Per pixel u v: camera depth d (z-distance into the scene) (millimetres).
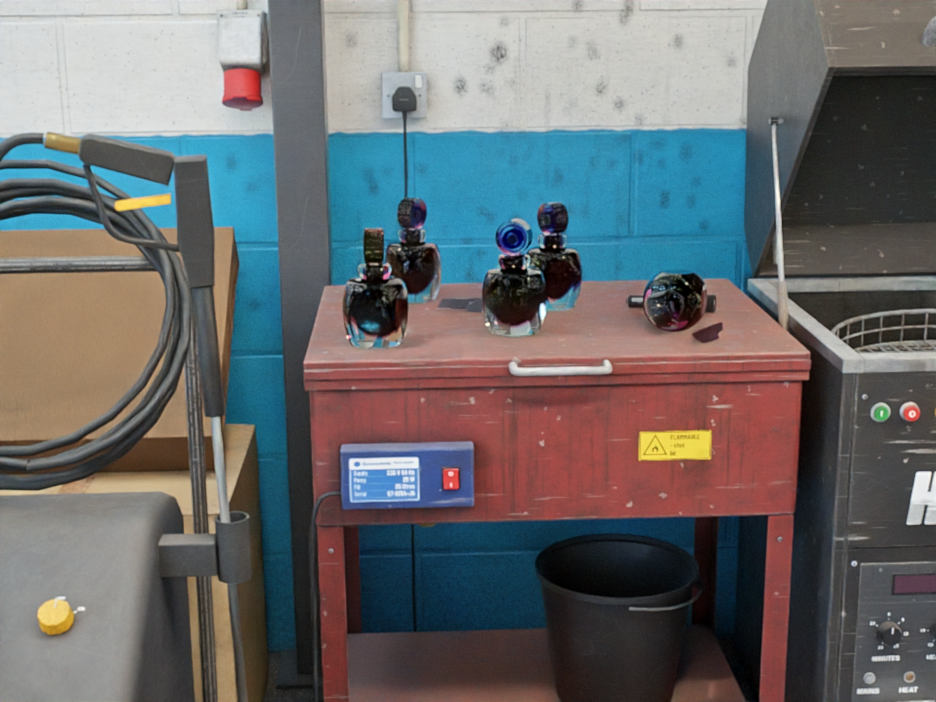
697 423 2134
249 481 2670
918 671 2220
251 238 2826
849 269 2658
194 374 2153
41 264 2105
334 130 2782
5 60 2716
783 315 2372
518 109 2786
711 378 2110
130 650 1789
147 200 1793
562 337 2205
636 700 2426
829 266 2660
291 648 3055
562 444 2132
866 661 2212
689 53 2774
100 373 2524
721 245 2875
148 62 2729
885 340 2688
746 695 2851
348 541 2734
